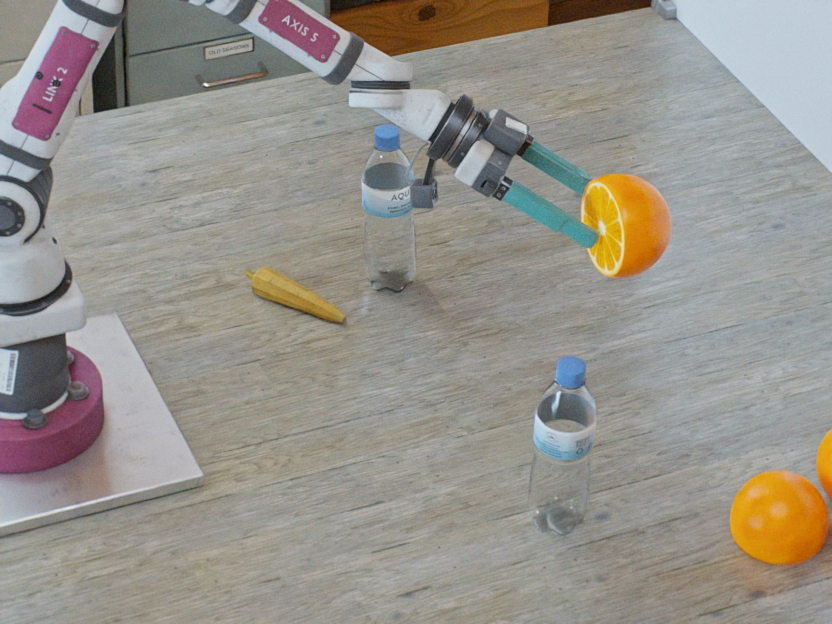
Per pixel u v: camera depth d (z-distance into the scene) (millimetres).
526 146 2438
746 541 2515
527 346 2800
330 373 2746
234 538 2515
